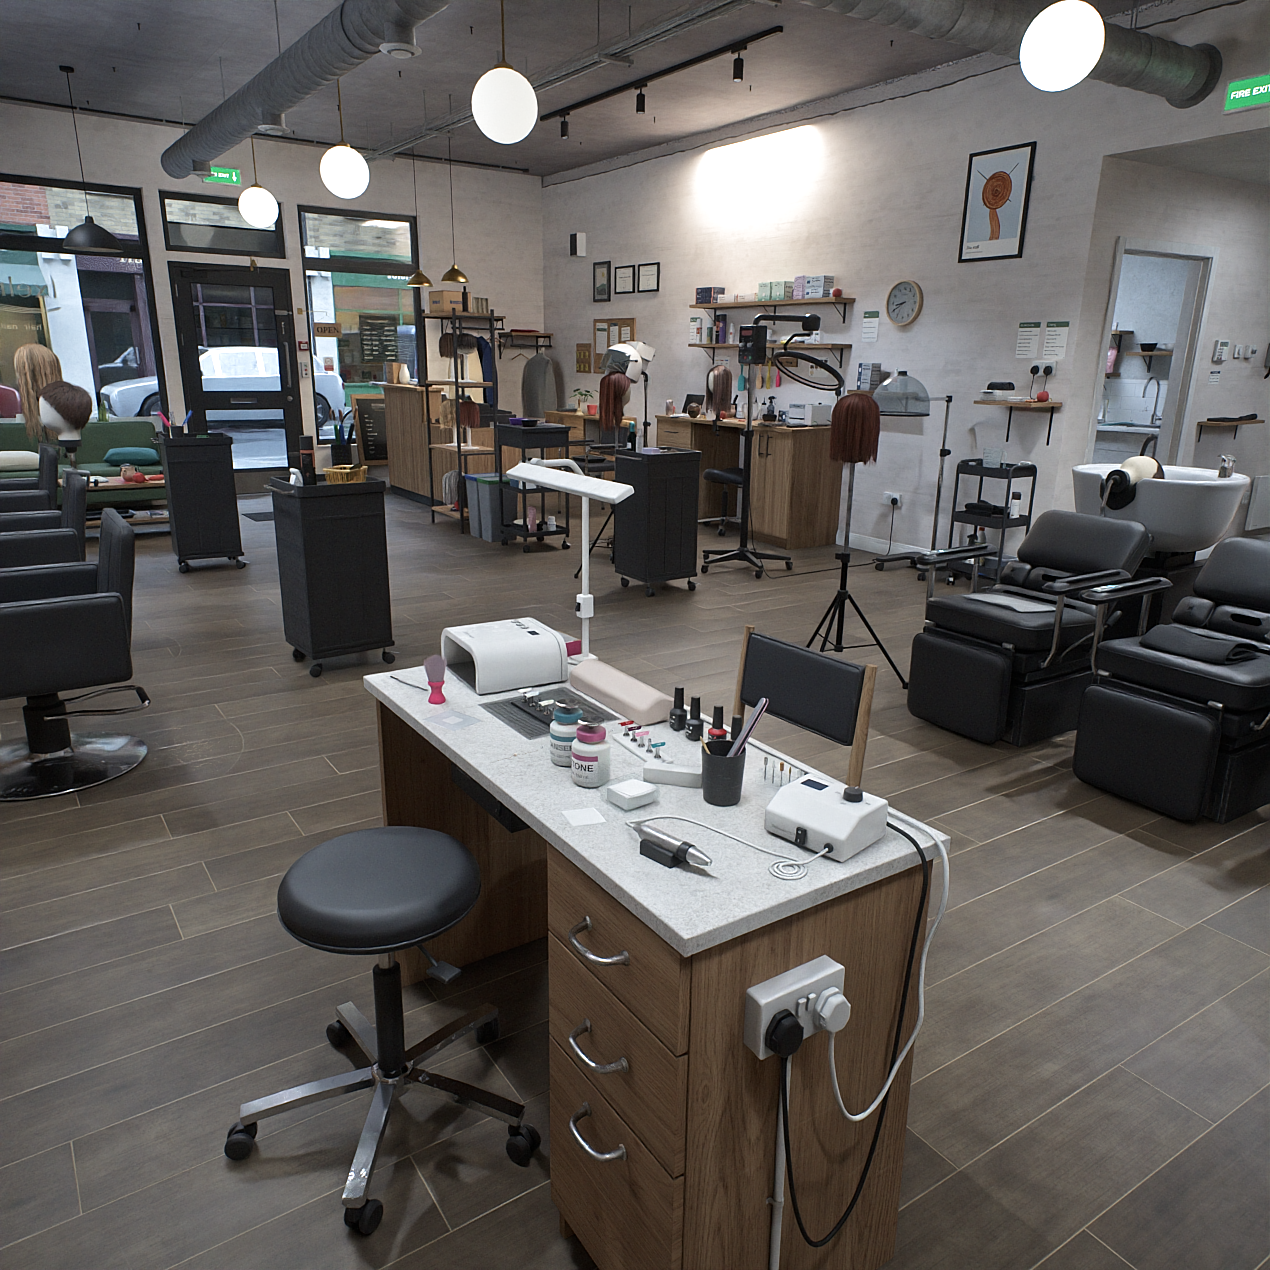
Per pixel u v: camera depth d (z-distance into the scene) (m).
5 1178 1.772
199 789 3.285
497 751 1.701
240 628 5.146
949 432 6.672
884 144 6.792
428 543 7.457
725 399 7.753
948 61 6.290
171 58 6.549
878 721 3.976
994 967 2.396
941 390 6.678
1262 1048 2.145
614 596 5.935
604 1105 1.417
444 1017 2.186
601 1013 1.384
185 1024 2.159
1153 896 2.727
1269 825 3.156
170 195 8.816
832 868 1.332
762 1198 1.393
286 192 9.238
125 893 2.665
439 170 9.968
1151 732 3.146
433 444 8.891
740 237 8.120
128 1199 1.727
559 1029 1.510
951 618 3.850
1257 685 3.006
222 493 6.324
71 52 6.500
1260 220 6.621
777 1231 1.407
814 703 2.217
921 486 6.932
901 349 6.910
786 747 3.699
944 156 6.412
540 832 1.462
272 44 6.172
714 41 5.921
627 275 9.505
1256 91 4.873
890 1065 1.443
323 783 3.339
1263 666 3.149
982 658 3.649
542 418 10.815
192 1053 2.072
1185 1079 2.047
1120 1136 1.895
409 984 2.292
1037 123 5.862
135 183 8.573
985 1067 2.063
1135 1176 1.806
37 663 3.083
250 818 3.088
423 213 9.978
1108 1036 2.167
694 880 1.296
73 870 2.779
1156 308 7.593
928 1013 2.225
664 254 8.997
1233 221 6.449
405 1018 2.181
